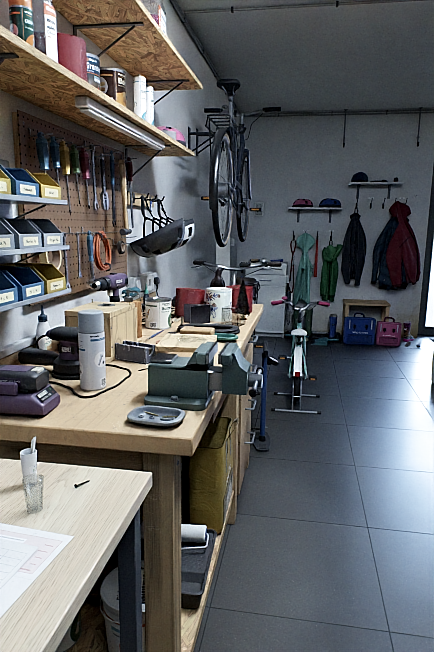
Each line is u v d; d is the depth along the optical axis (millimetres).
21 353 1450
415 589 1907
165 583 1148
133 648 989
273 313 6043
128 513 833
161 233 2316
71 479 932
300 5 3040
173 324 2166
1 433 1088
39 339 1454
